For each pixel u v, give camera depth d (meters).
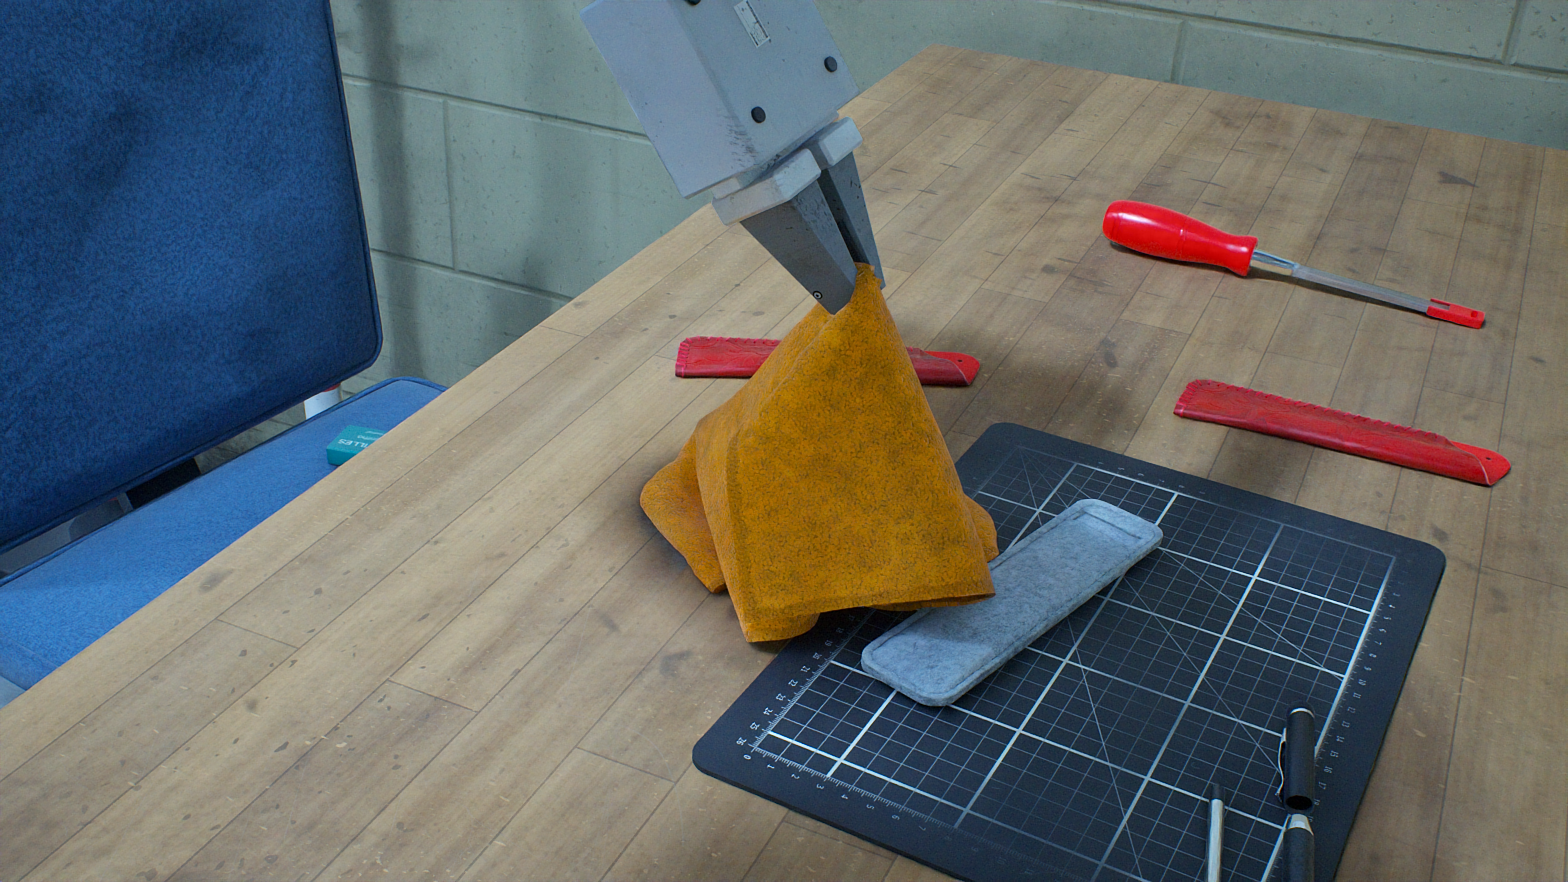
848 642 0.653
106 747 0.586
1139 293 0.964
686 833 0.560
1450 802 0.590
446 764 0.585
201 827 0.553
